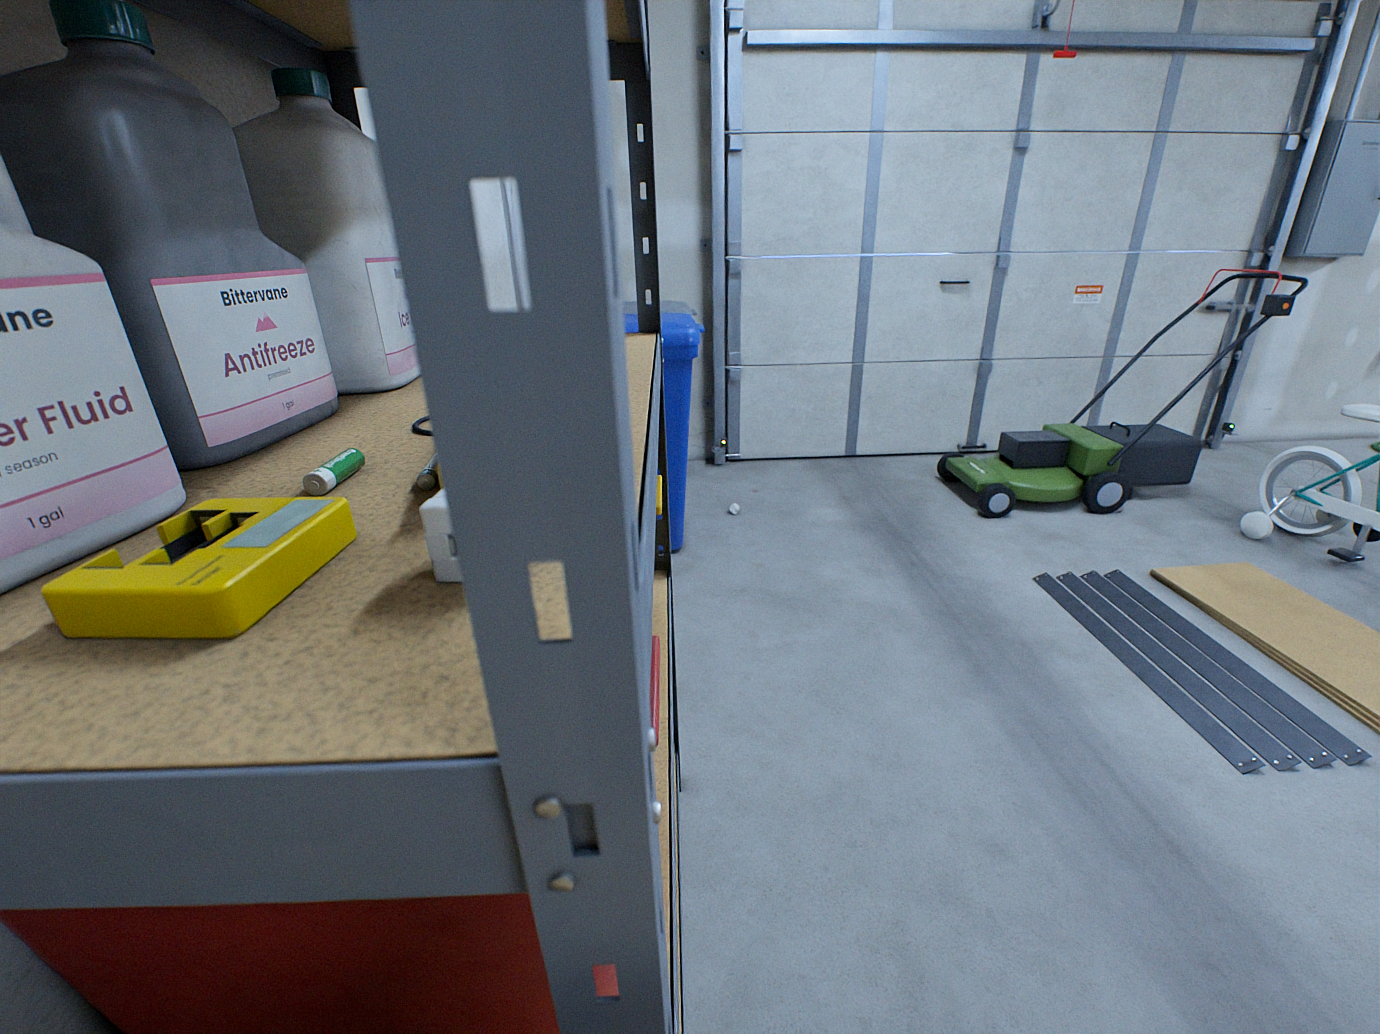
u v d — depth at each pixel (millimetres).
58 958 364
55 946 358
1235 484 2975
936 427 3408
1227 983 978
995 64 2707
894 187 2899
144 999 390
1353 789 1316
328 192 532
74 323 275
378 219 582
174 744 175
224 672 206
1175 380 3355
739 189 2873
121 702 192
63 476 273
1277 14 2661
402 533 306
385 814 172
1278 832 1228
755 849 1236
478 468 127
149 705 191
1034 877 1163
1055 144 2849
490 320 115
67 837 171
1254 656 1753
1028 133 2792
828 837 1257
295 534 256
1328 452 2302
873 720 1564
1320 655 1696
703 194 2935
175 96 373
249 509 282
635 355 784
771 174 2854
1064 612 1990
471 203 107
